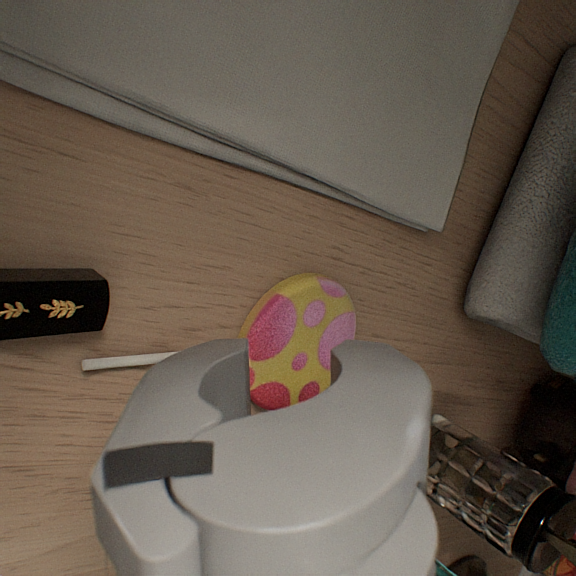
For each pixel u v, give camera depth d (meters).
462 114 0.320
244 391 0.203
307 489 0.119
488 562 0.571
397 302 0.347
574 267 0.327
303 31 0.243
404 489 0.128
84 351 0.235
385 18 0.267
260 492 0.119
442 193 0.323
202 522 0.113
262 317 0.276
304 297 0.287
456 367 0.412
